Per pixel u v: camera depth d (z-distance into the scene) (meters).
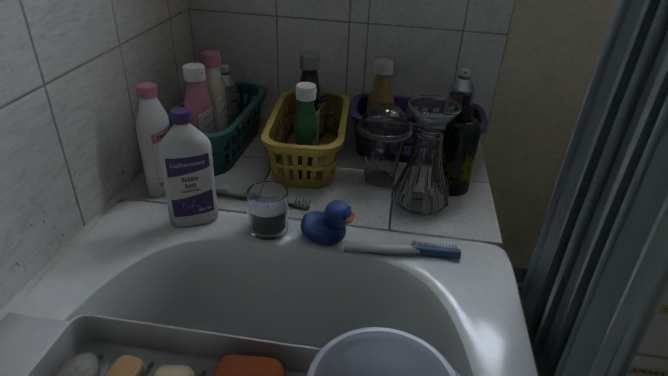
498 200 1.238
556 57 1.039
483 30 1.025
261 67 1.138
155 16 0.954
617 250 0.493
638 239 0.475
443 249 0.778
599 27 0.997
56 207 0.731
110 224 0.822
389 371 0.594
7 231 0.641
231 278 0.832
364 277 0.794
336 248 0.797
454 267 0.767
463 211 0.901
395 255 0.786
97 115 0.805
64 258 0.746
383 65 0.990
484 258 0.789
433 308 0.724
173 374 0.599
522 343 0.644
